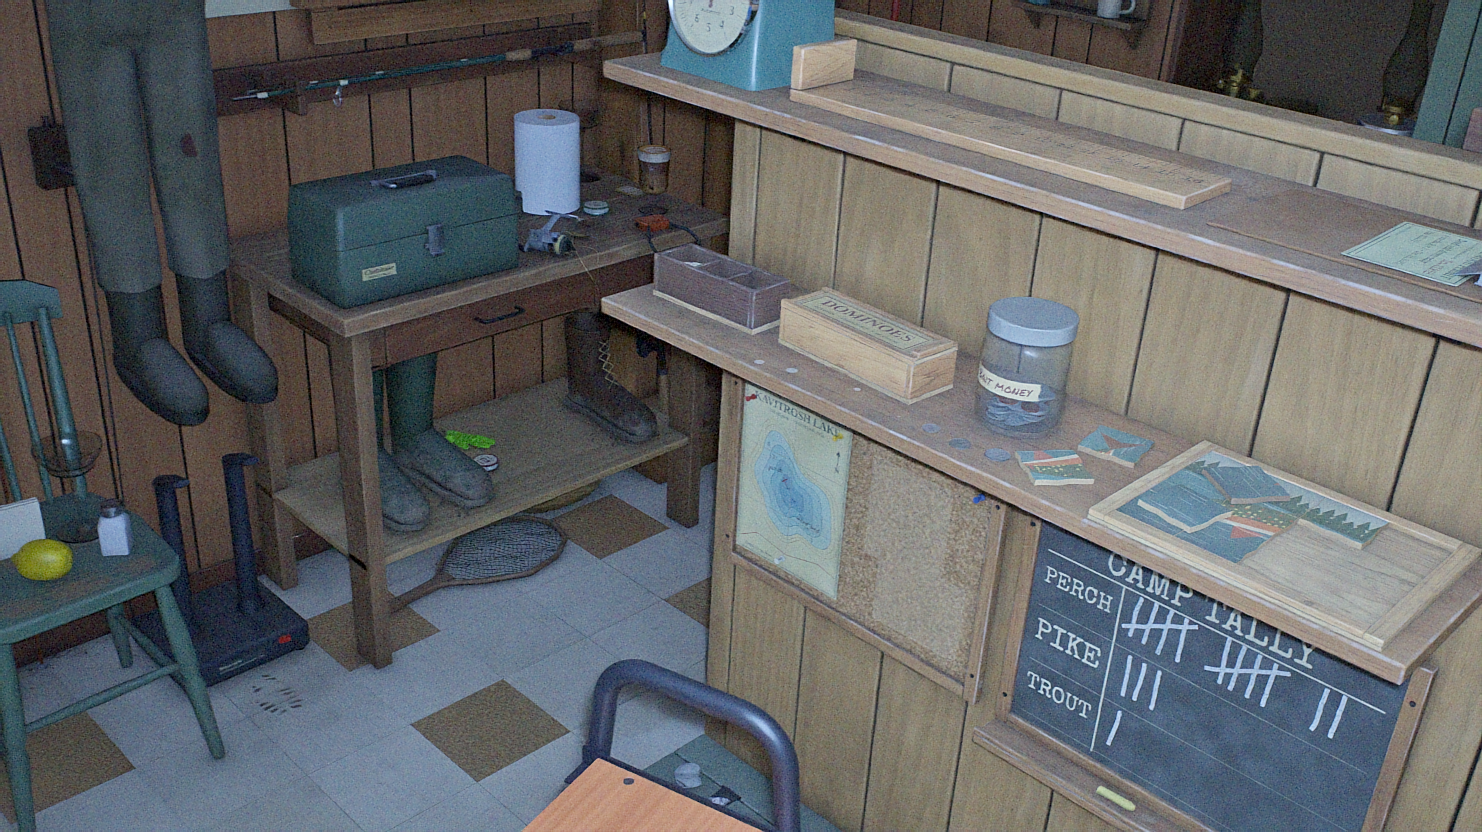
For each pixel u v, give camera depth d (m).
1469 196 1.159
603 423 3.455
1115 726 1.571
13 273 2.644
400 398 3.104
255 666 2.953
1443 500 1.247
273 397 2.681
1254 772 1.458
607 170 3.538
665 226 3.116
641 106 3.613
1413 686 1.299
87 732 2.760
